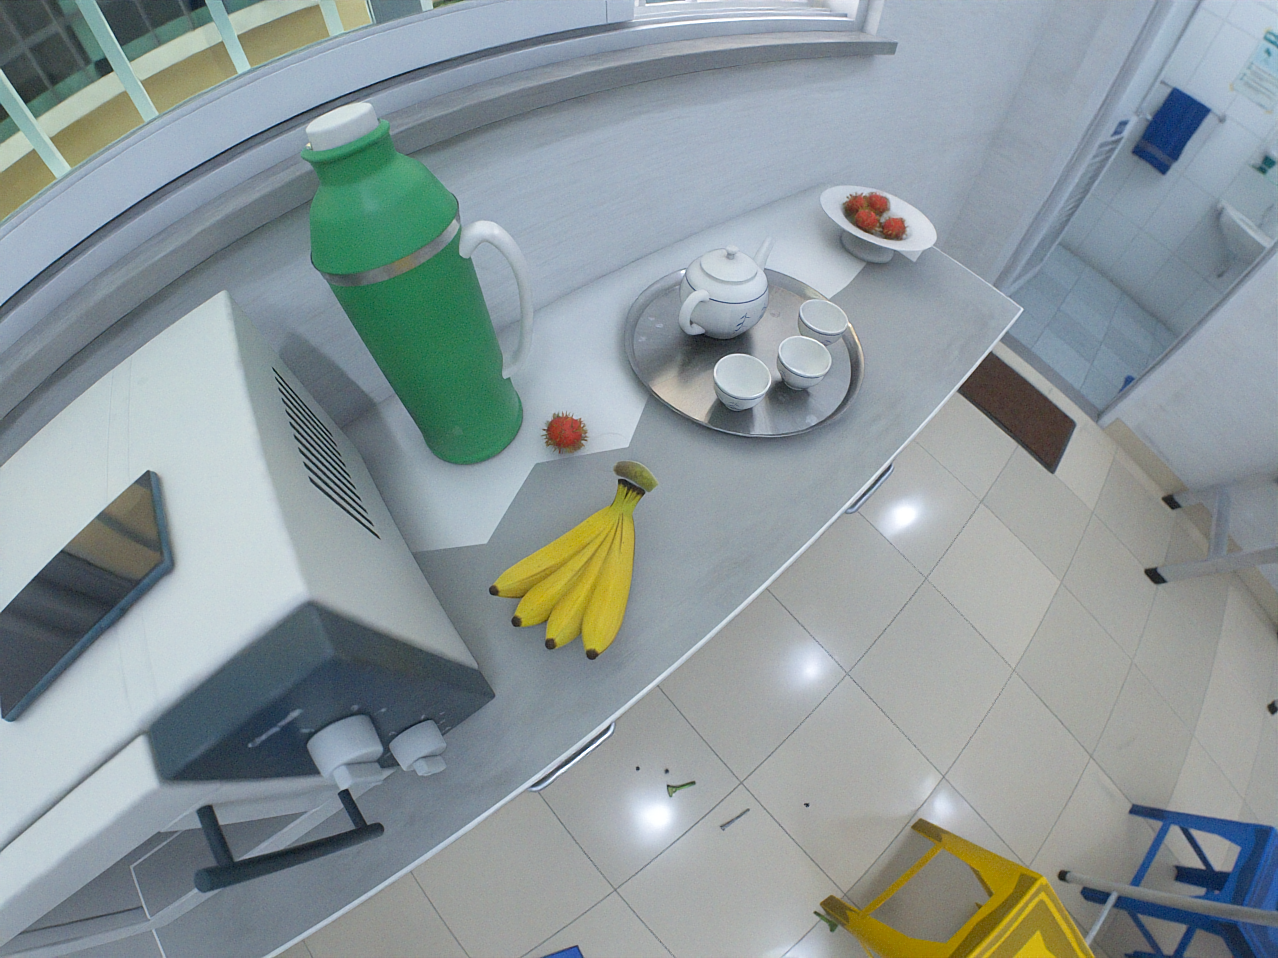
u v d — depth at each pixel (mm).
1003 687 1081
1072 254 2246
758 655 1159
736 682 1126
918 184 1145
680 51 429
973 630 1167
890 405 549
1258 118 974
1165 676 1037
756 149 662
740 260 518
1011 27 798
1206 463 1182
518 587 390
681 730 1070
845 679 1120
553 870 903
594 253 626
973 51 792
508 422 498
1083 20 793
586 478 497
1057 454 1459
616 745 1052
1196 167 1365
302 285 386
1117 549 1271
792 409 540
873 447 517
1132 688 1034
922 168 1086
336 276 277
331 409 510
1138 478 1418
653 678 398
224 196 289
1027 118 1141
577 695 390
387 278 287
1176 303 1833
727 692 1114
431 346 354
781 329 608
